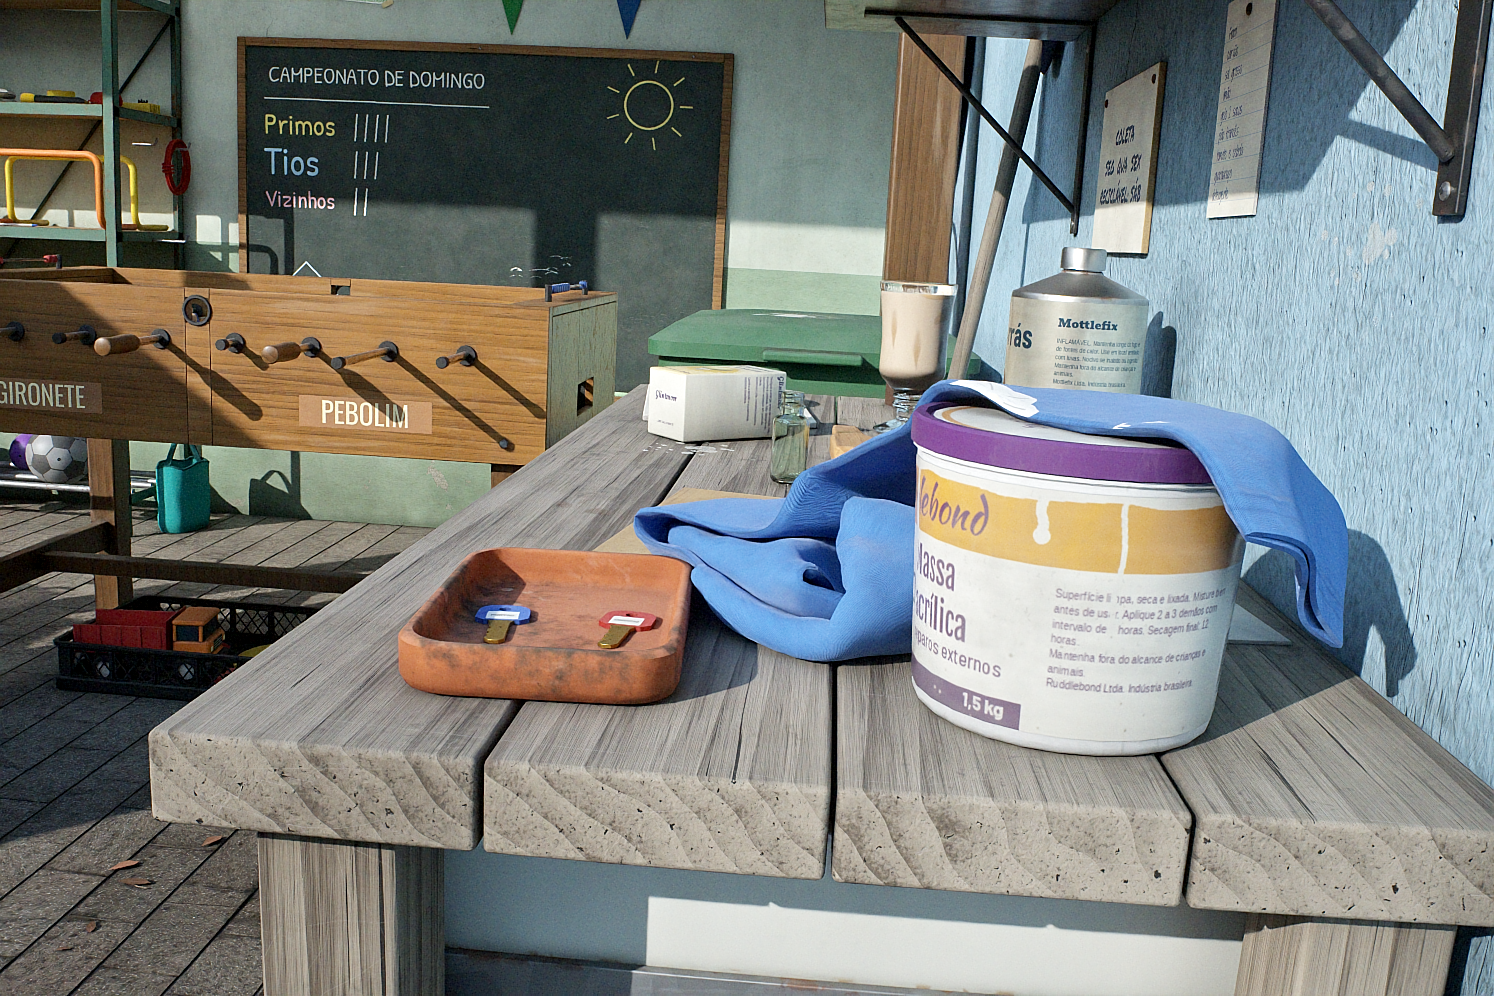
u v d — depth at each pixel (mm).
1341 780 454
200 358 2433
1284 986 461
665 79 4148
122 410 2464
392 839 442
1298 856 420
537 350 2385
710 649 566
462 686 486
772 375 1164
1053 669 456
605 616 578
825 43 4102
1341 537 494
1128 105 1107
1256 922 496
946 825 427
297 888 471
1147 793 435
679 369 1142
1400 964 446
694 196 4214
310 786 440
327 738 444
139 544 4058
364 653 535
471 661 484
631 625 566
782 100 4146
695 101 4155
